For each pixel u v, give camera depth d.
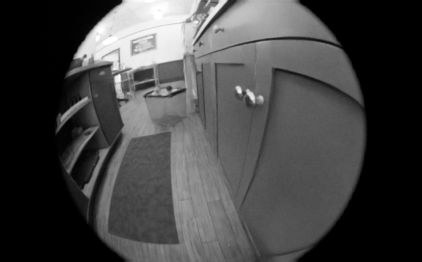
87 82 0.512
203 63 0.736
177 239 0.401
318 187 0.102
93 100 0.623
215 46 0.412
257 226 0.285
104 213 0.403
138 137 1.200
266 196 0.246
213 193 0.669
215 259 0.306
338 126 0.075
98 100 0.704
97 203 0.443
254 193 0.310
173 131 1.291
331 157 0.087
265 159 0.247
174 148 1.046
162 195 0.639
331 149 0.087
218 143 0.680
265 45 0.159
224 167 0.625
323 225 0.062
